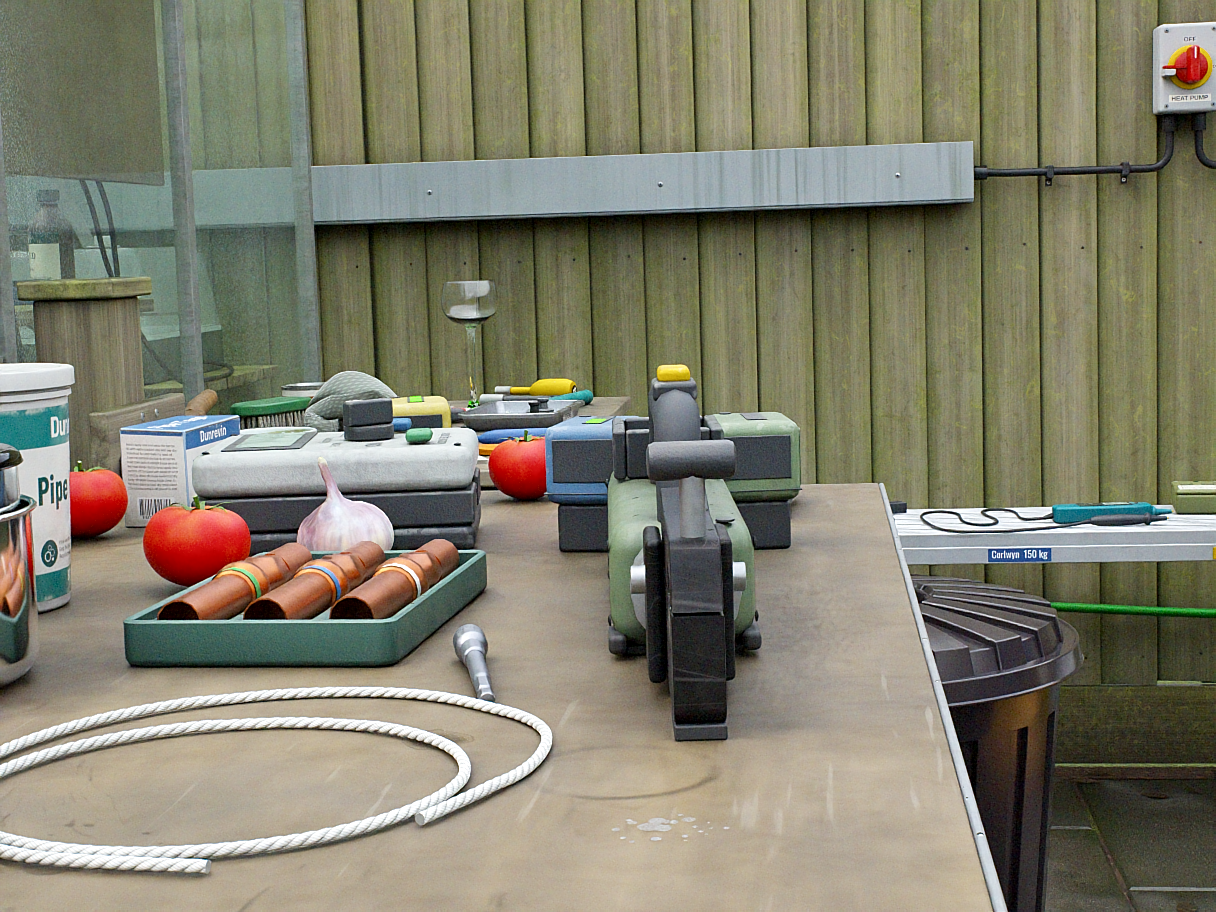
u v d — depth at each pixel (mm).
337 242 3664
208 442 1389
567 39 3577
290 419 2527
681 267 3599
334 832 626
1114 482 3564
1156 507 3389
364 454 1185
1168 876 2995
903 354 3575
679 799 663
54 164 2248
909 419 3586
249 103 3649
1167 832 3210
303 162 3268
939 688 812
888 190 3477
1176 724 3591
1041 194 3525
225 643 894
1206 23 3384
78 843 637
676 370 910
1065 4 3481
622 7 3560
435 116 3622
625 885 576
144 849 612
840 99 3539
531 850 612
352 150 3638
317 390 2647
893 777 681
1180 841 3162
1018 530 3163
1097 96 3497
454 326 3659
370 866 602
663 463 740
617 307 3623
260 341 3696
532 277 3627
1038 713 1967
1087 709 3605
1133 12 3469
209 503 1183
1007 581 3603
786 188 3495
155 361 2880
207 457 1183
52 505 1050
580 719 778
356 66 3619
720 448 741
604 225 3611
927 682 822
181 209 2646
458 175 3554
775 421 1173
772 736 742
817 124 3552
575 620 981
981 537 3165
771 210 3576
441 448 1188
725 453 740
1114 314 3532
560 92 3590
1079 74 3489
